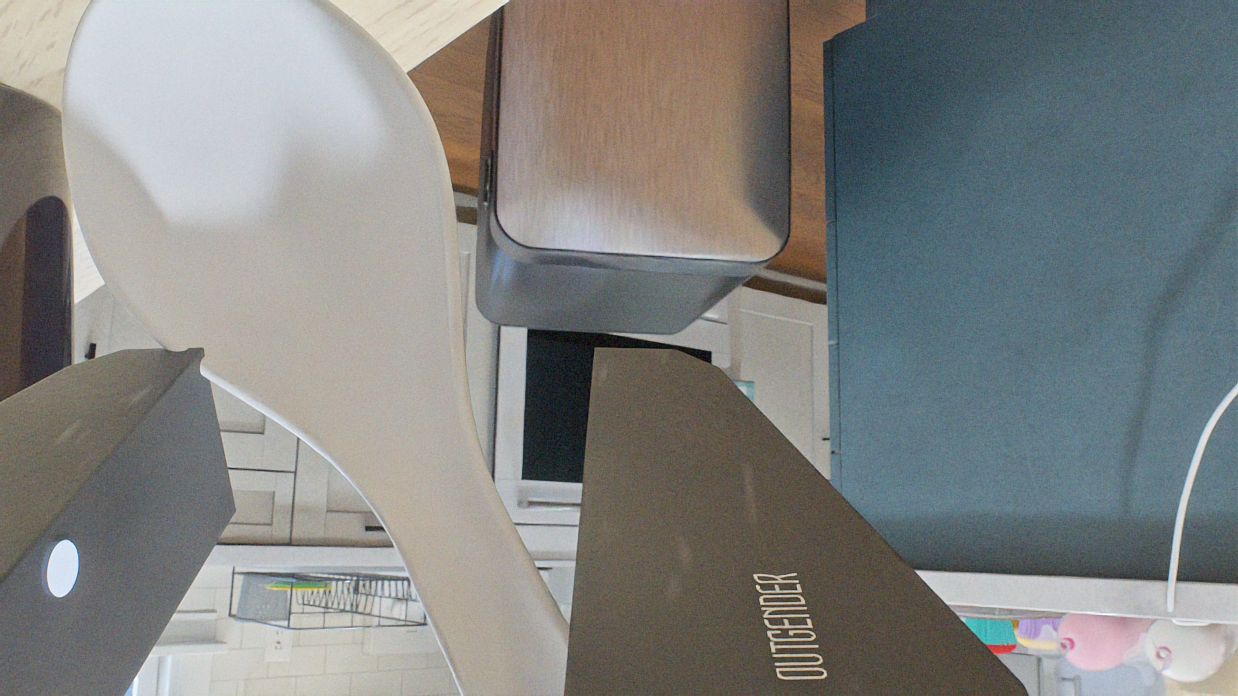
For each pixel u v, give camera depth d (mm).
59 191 268
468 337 2475
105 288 1995
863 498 1393
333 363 140
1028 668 3514
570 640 83
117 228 136
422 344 139
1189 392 1087
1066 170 1228
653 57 1291
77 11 220
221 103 142
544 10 1279
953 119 1362
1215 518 1051
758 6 1327
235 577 2664
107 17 135
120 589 111
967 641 82
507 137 1241
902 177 1413
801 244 2994
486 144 1470
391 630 2837
